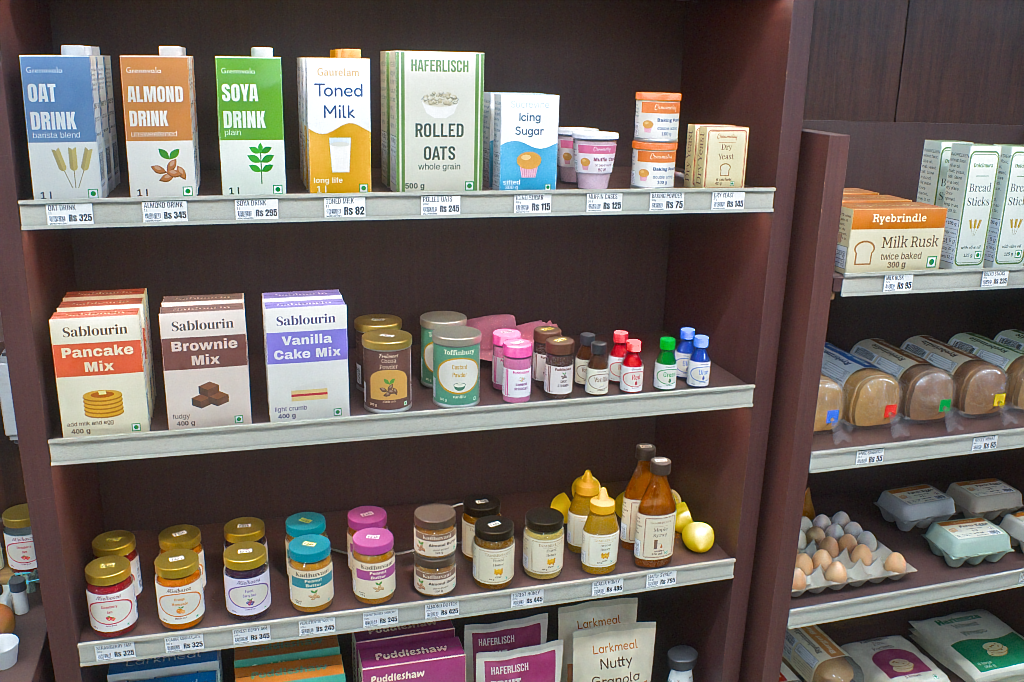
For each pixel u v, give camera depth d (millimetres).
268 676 1581
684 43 1825
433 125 1375
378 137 1719
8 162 1214
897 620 2319
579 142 1465
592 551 1675
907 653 2091
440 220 1797
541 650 1732
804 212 1572
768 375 1650
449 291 1843
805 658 2029
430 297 1836
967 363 1873
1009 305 2197
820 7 1904
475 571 1640
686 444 1923
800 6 1466
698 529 1763
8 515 1637
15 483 1724
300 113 1479
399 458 1916
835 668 1986
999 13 2028
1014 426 1825
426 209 1390
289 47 1630
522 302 1893
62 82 1217
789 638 2091
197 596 1492
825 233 1540
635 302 1965
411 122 1366
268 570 1532
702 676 1907
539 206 1438
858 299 2123
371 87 1689
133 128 1262
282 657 1644
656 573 1703
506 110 1401
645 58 1818
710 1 1714
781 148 1528
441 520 1568
